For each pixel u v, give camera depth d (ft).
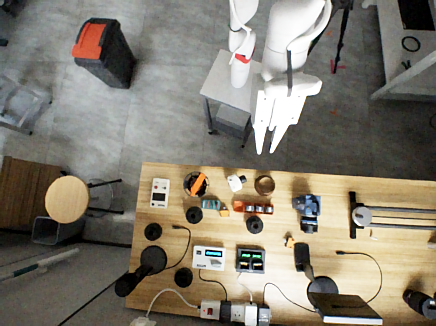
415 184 2.675
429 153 5.647
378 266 2.508
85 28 4.829
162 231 2.685
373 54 6.239
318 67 6.219
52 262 3.471
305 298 2.485
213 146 5.897
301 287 2.509
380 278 2.490
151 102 6.201
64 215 4.174
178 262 2.585
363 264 2.528
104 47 4.797
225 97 3.570
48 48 6.690
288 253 2.585
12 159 4.140
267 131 5.920
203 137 5.954
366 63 6.193
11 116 6.298
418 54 5.415
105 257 4.407
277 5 0.915
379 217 2.494
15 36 6.842
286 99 1.237
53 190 4.275
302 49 0.995
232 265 2.583
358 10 6.536
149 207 2.745
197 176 2.653
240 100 3.551
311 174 2.749
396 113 5.885
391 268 2.506
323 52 6.303
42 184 4.922
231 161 5.804
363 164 5.662
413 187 2.670
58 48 6.673
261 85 1.210
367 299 2.454
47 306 2.416
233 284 2.543
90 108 6.240
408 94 5.355
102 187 5.798
